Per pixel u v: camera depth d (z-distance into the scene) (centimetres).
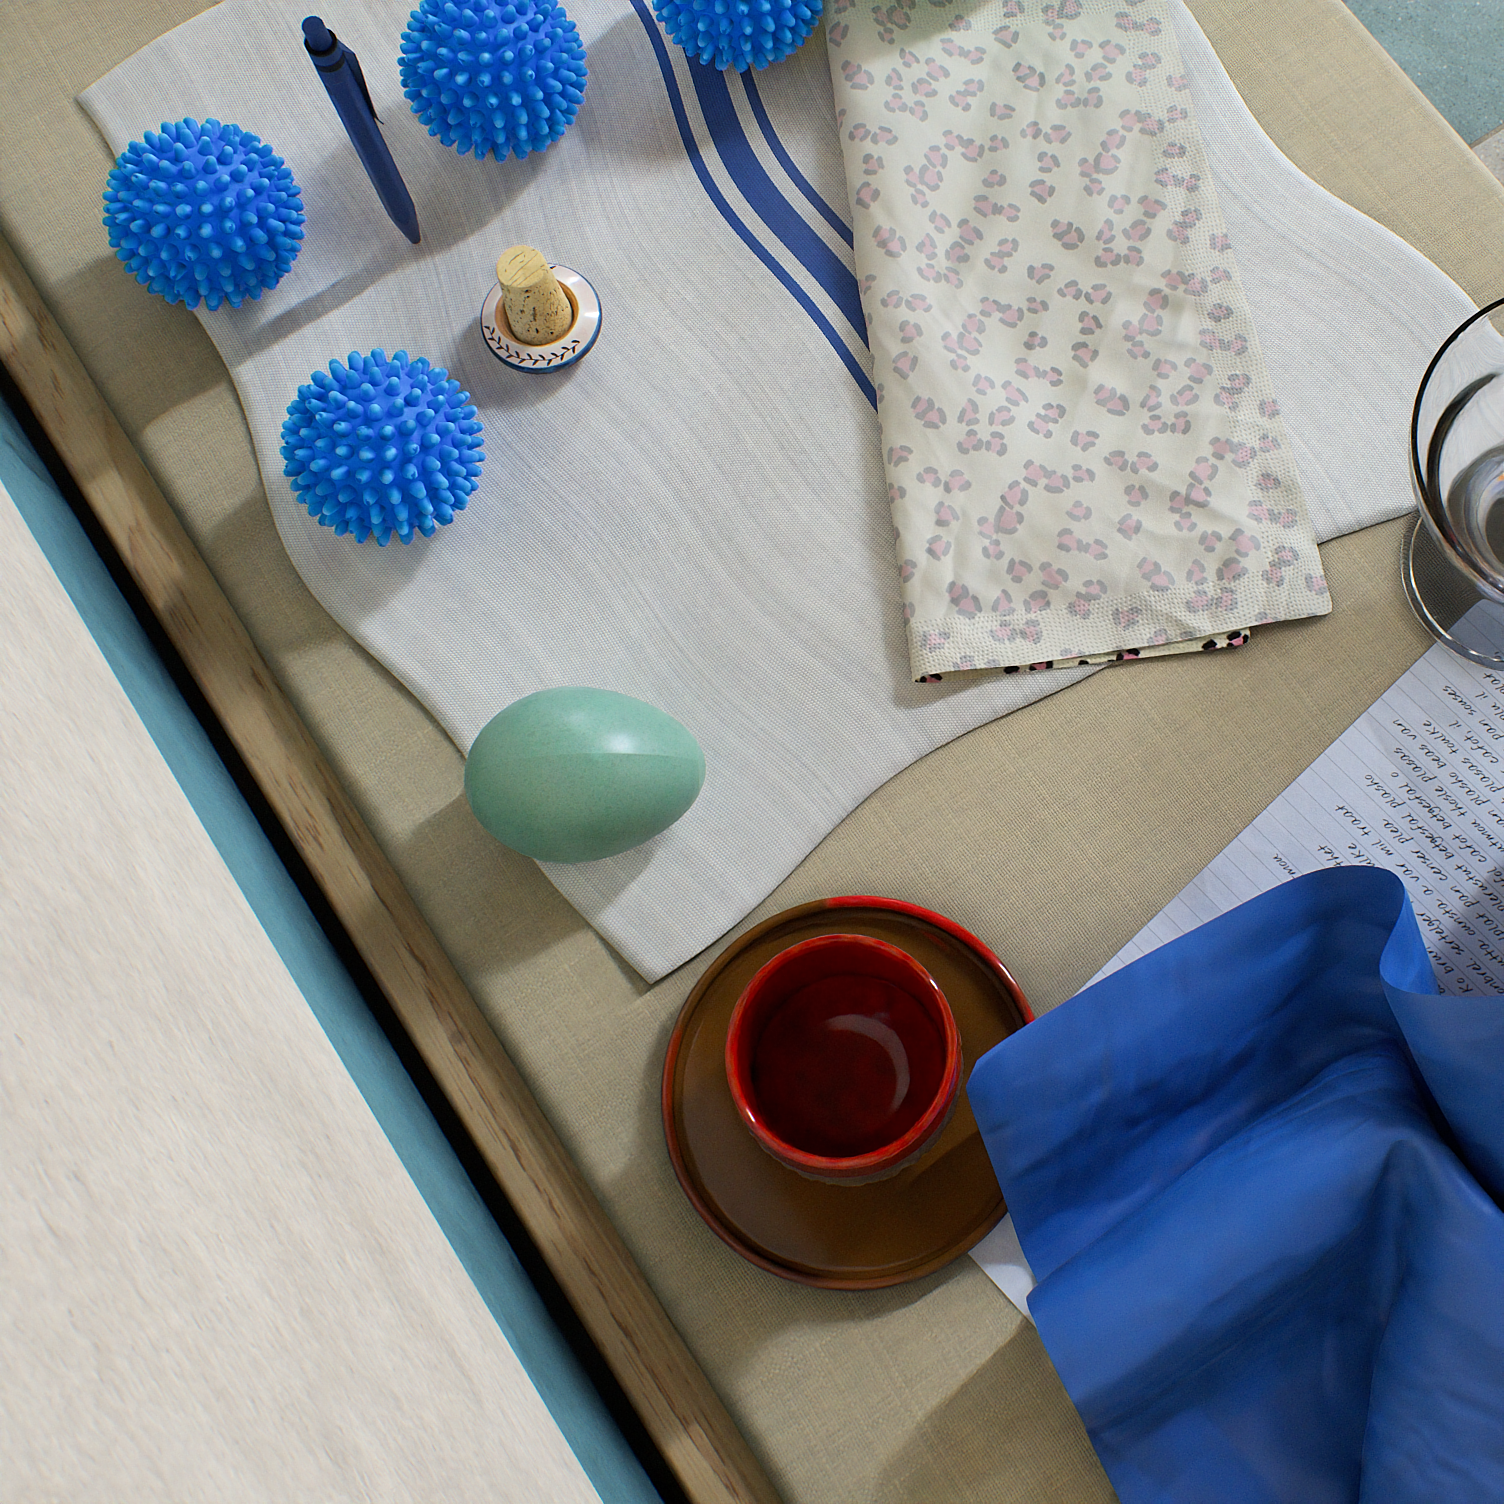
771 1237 68.3
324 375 72.4
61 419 79.1
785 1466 66.7
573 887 72.4
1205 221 81.3
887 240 79.0
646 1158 69.7
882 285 78.4
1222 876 73.1
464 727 74.2
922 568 75.1
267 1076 52.1
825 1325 68.1
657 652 75.3
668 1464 67.9
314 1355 41.3
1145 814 73.9
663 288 80.0
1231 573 76.3
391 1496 40.5
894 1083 69.4
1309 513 77.6
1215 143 82.6
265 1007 56.9
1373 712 75.2
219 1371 35.6
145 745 64.1
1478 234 81.7
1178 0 84.7
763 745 74.3
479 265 80.2
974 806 73.8
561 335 77.7
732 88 83.0
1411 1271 63.7
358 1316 46.2
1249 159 82.4
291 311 79.3
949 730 74.5
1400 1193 64.5
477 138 77.3
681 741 70.1
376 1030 71.7
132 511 78.0
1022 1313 68.3
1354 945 69.5
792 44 81.6
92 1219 34.3
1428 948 72.5
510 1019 71.1
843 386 78.9
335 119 82.1
